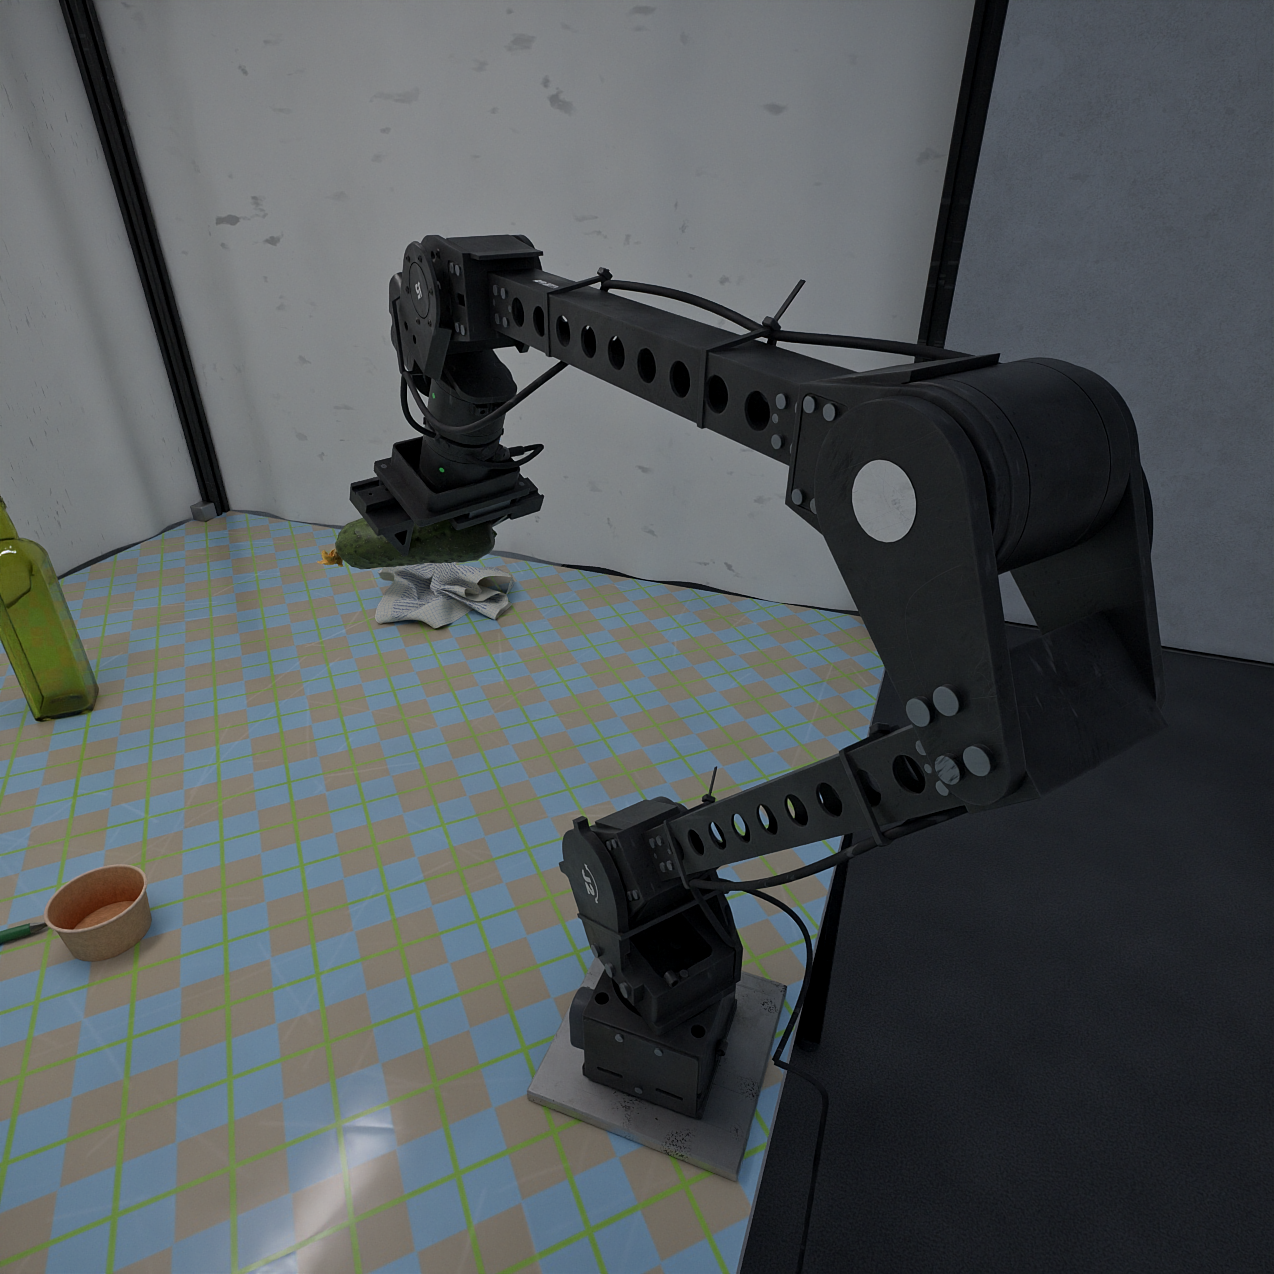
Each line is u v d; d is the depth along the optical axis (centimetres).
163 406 148.8
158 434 149.5
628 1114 60.6
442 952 73.7
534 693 108.0
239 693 108.3
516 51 108.1
